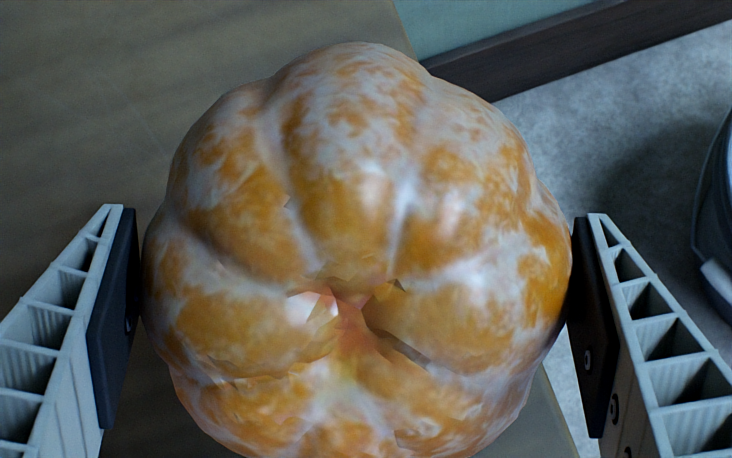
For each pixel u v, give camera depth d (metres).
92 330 0.163
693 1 1.189
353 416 0.171
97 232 0.184
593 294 0.173
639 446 0.150
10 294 0.286
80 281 0.171
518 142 0.180
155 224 0.181
